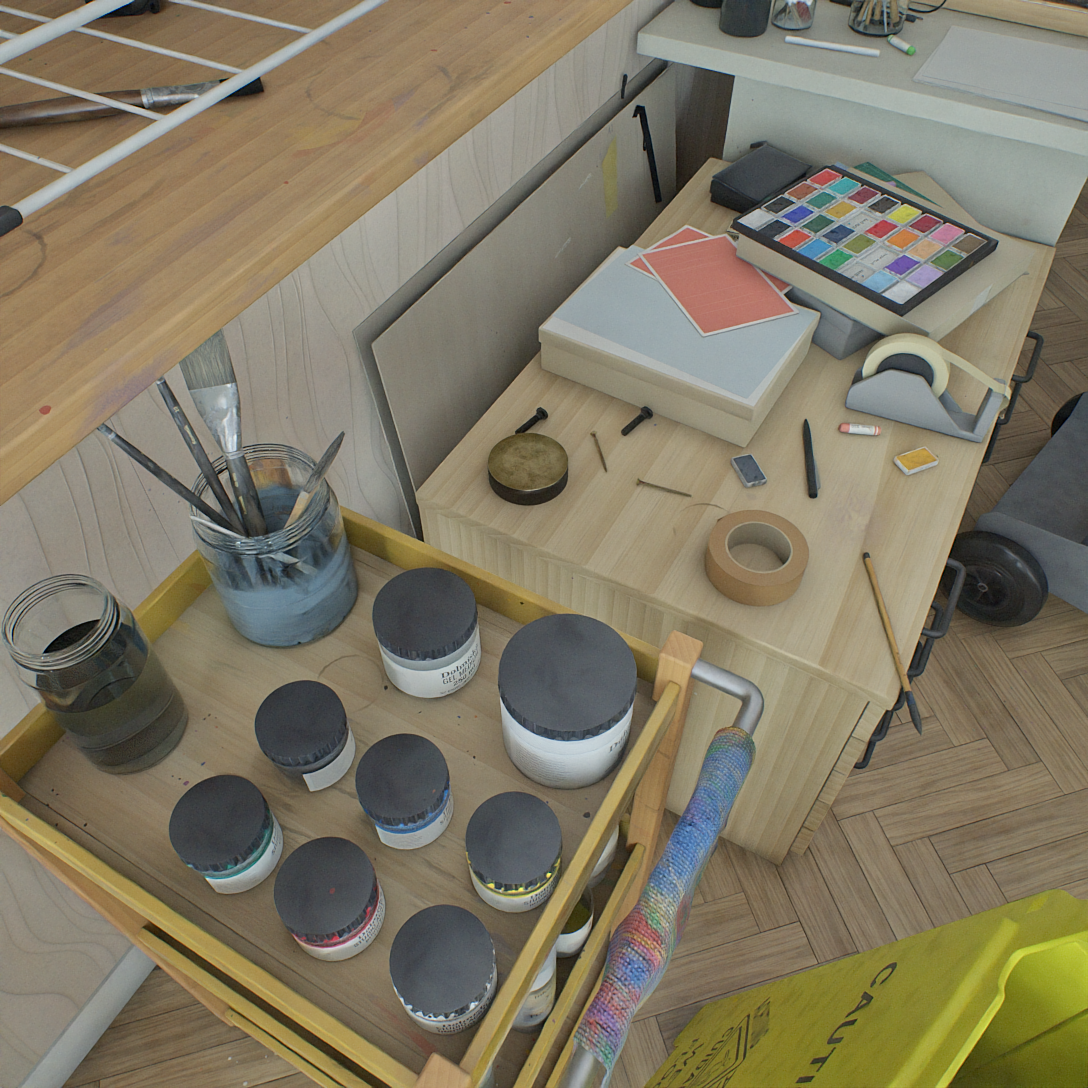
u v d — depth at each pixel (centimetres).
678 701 70.8
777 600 102.8
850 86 138.2
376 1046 53.6
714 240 137.2
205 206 39.9
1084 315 219.4
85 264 37.1
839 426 120.8
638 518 111.7
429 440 131.5
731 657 105.5
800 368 129.3
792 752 112.7
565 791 67.6
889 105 137.3
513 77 49.3
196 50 50.2
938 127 145.8
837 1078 56.8
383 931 61.4
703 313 125.8
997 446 191.3
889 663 98.3
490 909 62.2
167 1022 122.8
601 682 63.0
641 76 160.6
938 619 119.5
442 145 45.9
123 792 67.8
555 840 59.2
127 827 66.1
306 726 64.6
